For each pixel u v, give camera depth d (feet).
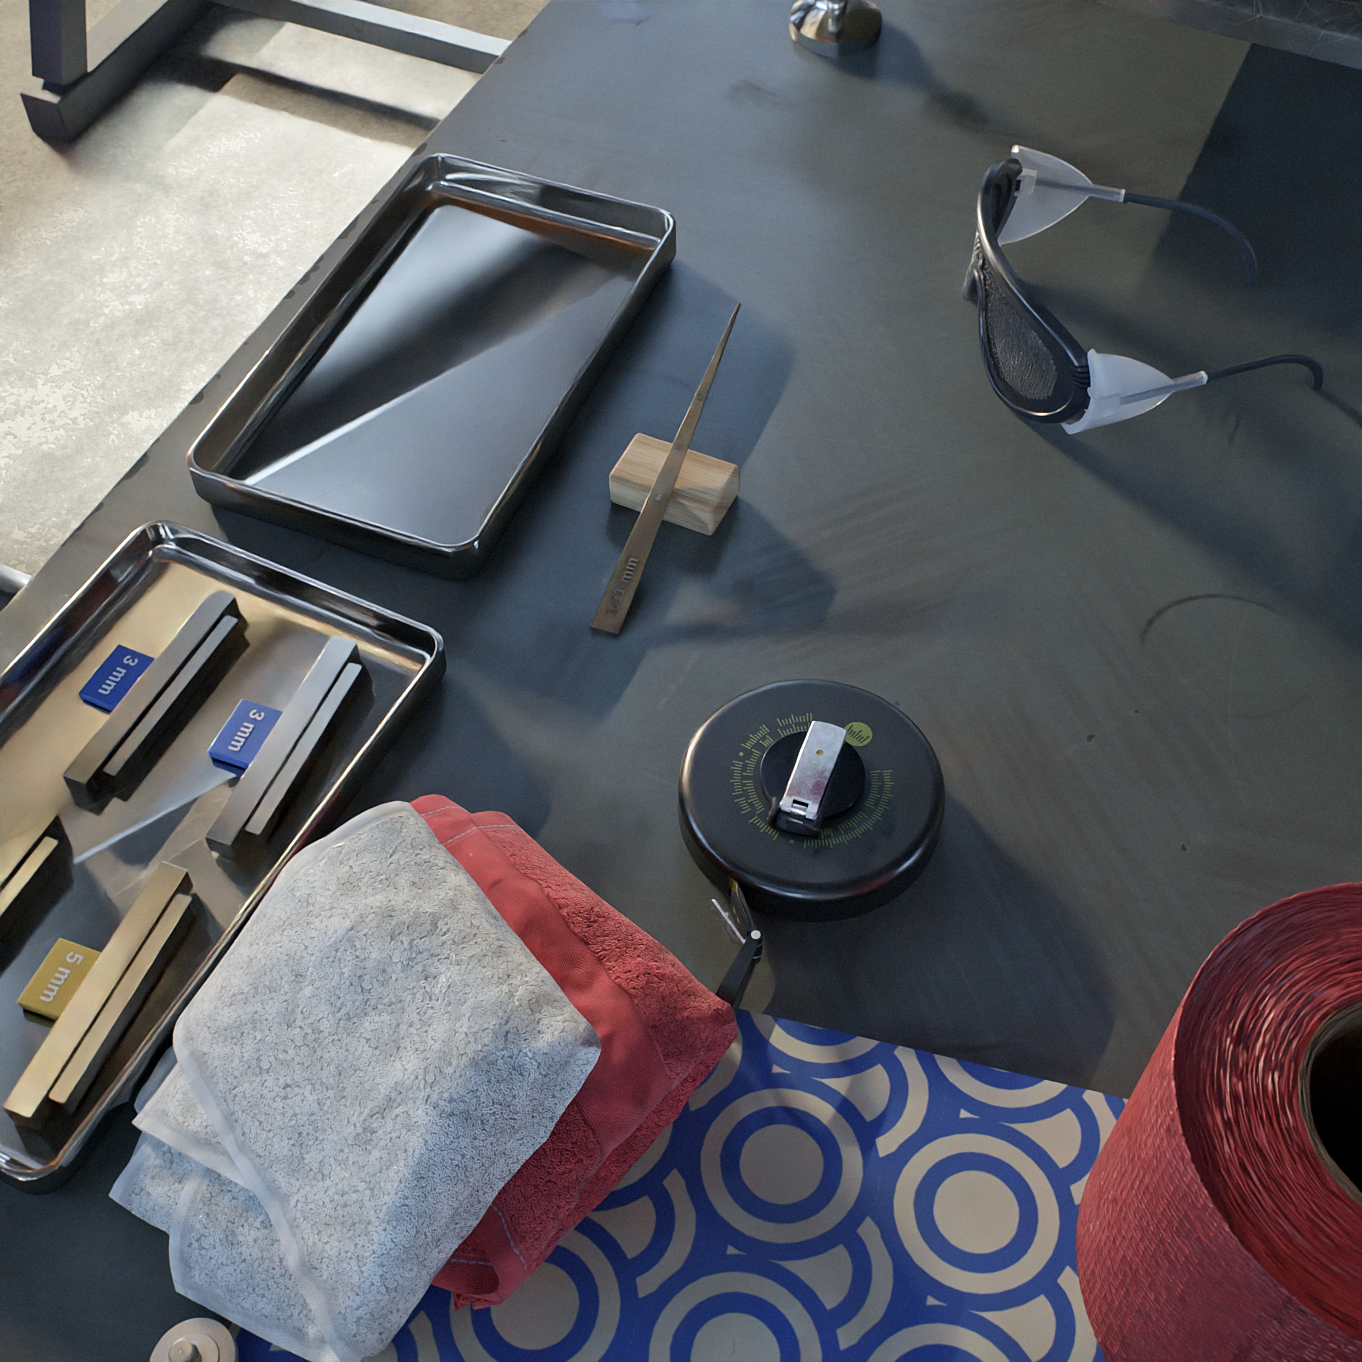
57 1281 1.998
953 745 2.444
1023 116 3.293
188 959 2.229
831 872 2.226
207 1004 2.055
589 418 2.817
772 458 2.767
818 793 2.271
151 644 2.528
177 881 2.245
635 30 3.450
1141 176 3.189
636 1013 2.048
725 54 3.404
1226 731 2.460
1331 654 2.542
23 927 2.255
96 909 2.271
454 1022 1.923
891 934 2.268
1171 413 2.831
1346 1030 1.741
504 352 2.892
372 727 2.444
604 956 2.097
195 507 2.699
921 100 3.321
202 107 6.667
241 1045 1.986
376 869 2.077
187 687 2.452
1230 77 3.369
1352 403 2.847
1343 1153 1.985
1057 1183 2.063
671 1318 1.968
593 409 2.829
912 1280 1.995
